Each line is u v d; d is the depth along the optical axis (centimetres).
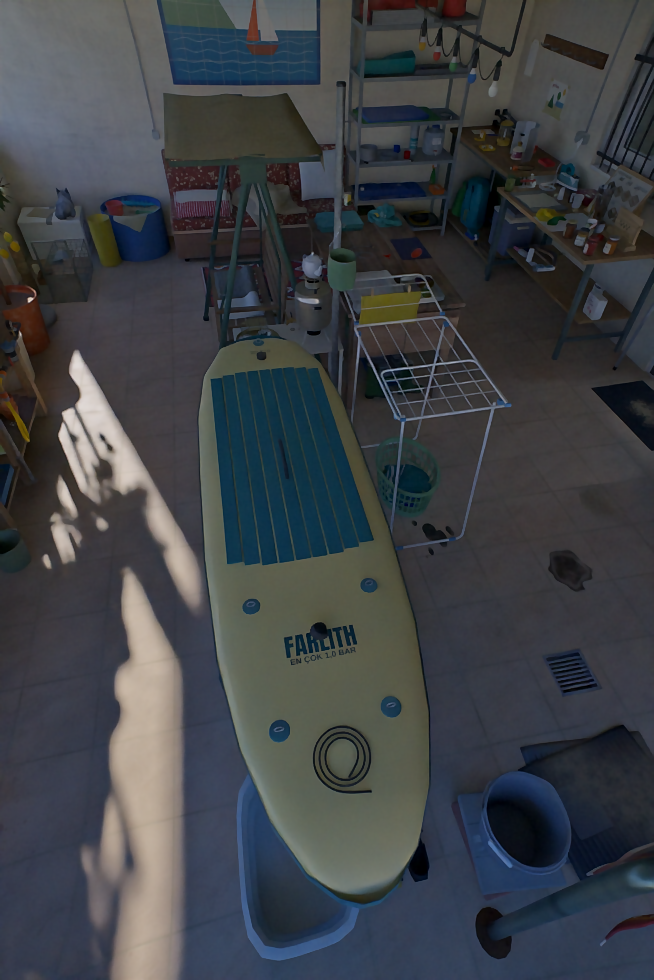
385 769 140.2
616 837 207.1
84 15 457.1
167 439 355.9
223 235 520.1
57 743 225.8
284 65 495.4
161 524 306.1
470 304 489.6
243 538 190.1
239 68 490.5
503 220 480.7
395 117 508.8
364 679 156.1
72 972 182.5
